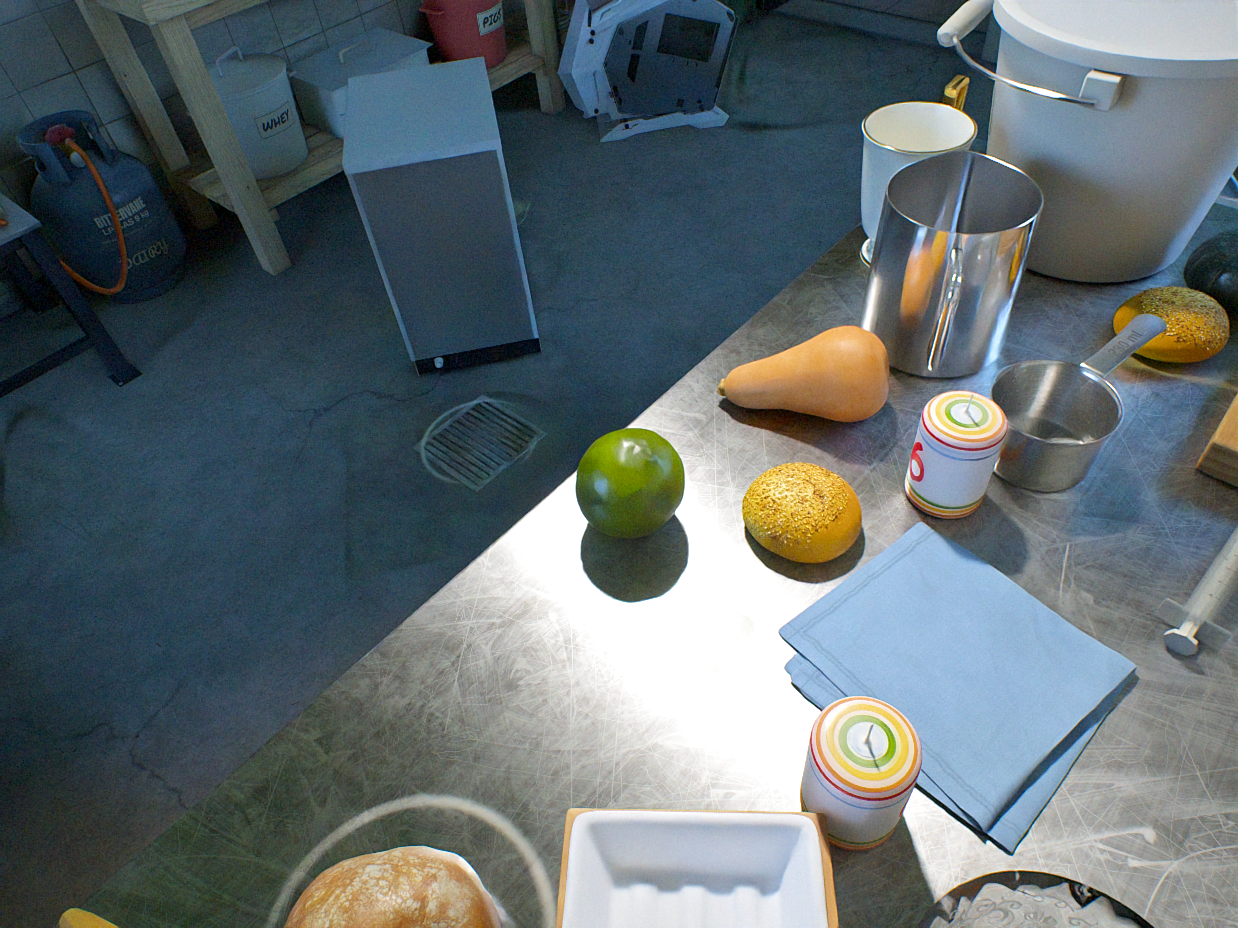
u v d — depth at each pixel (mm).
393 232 1756
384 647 523
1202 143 595
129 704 1534
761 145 2720
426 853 397
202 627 1635
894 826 411
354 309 2299
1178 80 559
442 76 1869
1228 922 387
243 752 1452
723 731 468
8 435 2066
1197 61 541
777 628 509
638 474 512
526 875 426
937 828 425
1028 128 645
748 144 2731
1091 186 636
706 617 518
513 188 2667
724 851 393
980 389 631
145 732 1493
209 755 1453
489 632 524
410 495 1823
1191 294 629
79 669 1593
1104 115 595
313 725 491
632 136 2833
